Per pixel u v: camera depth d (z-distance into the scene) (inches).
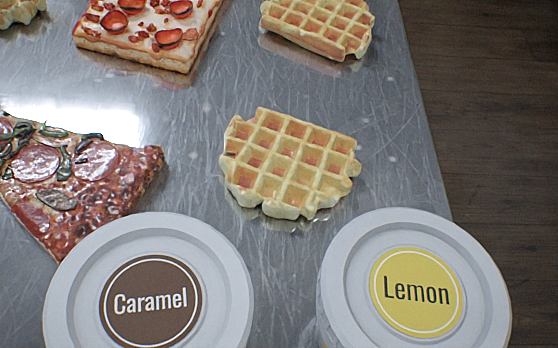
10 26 21.56
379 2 24.78
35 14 21.79
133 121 19.42
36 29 21.61
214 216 17.52
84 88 20.09
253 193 17.16
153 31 20.84
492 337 11.73
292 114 20.36
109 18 20.76
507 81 74.83
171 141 19.08
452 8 83.07
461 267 12.84
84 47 21.16
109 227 12.35
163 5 21.64
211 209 17.65
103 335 11.08
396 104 21.19
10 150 17.56
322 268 12.39
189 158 18.73
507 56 77.87
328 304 11.83
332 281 12.12
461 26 80.77
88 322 11.25
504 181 64.68
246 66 21.58
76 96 19.83
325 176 17.94
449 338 11.81
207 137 19.34
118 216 16.41
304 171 18.08
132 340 11.05
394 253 12.79
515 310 55.22
